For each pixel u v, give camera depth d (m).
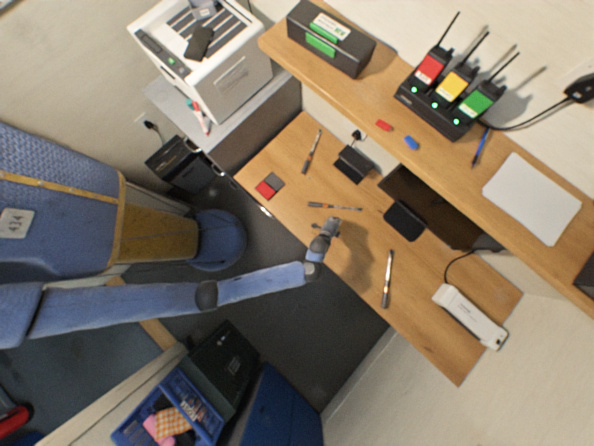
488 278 0.978
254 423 1.008
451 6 0.424
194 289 0.689
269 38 0.576
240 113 0.857
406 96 0.511
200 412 0.942
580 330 0.726
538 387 0.705
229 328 1.542
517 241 0.479
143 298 0.551
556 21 0.348
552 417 0.632
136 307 0.534
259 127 0.974
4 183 0.408
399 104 0.541
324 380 1.554
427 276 0.978
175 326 1.613
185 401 0.931
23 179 0.434
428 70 0.454
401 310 0.950
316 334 1.611
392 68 0.561
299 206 1.034
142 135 1.295
